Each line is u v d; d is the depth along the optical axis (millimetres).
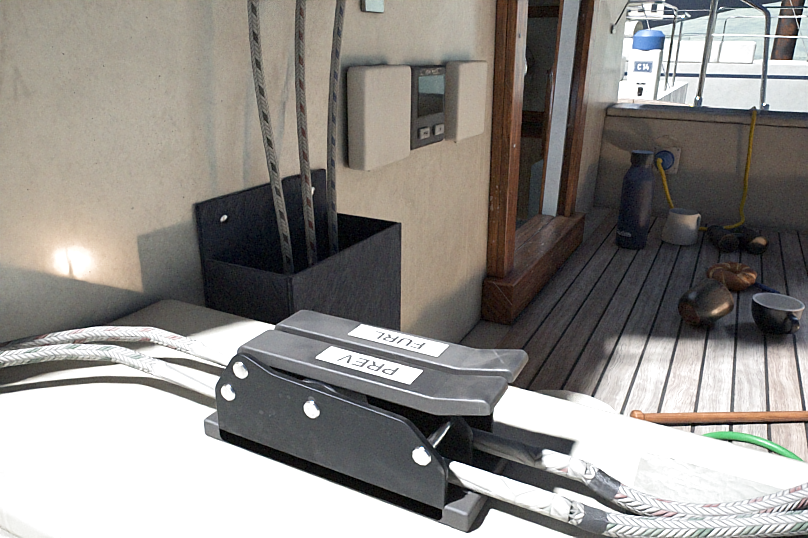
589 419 370
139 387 398
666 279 1558
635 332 1270
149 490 308
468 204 1161
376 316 678
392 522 289
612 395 1041
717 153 2066
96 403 380
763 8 2363
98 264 481
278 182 572
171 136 522
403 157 833
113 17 457
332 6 690
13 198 415
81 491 306
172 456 333
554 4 2292
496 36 1135
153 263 528
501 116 1184
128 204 496
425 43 901
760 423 970
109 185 478
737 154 2040
